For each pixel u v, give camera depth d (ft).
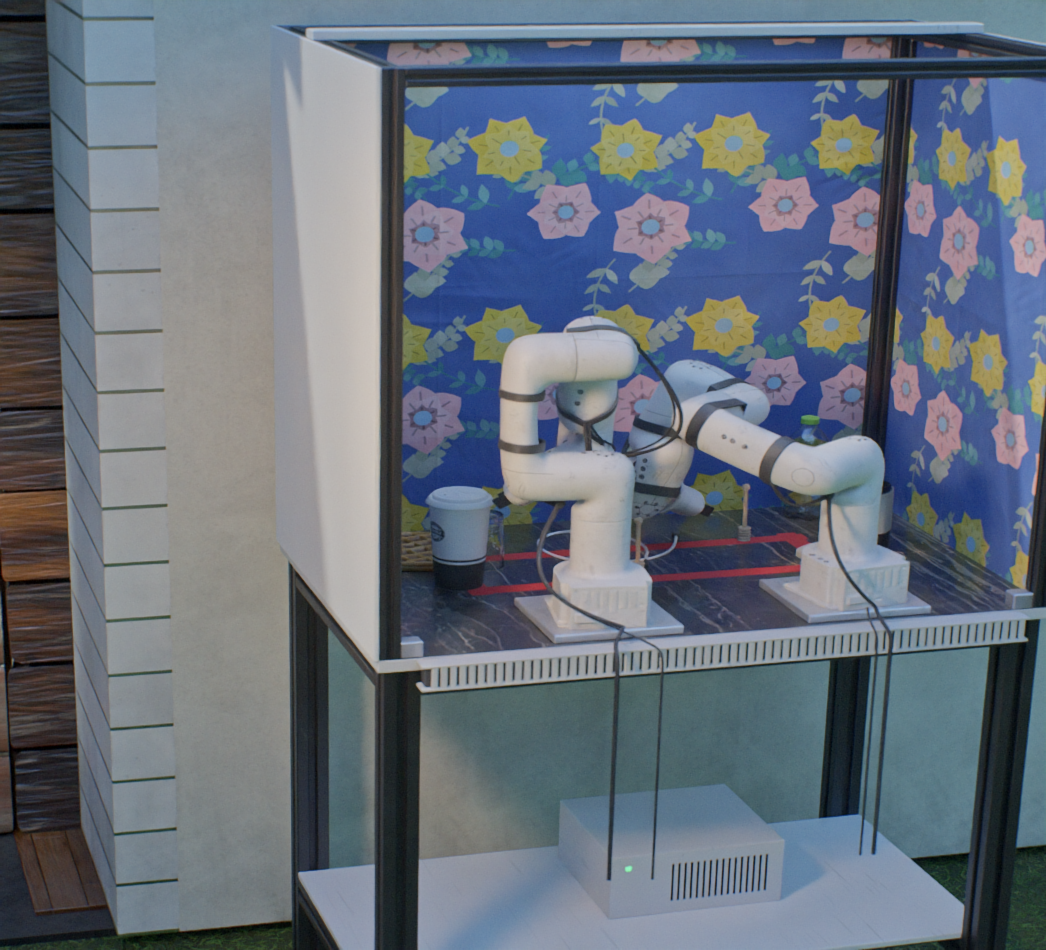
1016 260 12.106
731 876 13.055
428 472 13.052
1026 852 15.704
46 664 17.075
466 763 14.336
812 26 11.953
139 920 14.139
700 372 12.171
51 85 13.853
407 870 11.620
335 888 13.250
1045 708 15.255
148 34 12.420
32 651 15.113
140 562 13.386
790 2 13.239
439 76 10.327
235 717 13.853
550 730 14.404
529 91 12.483
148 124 12.577
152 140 12.610
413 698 11.315
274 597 13.661
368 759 14.161
